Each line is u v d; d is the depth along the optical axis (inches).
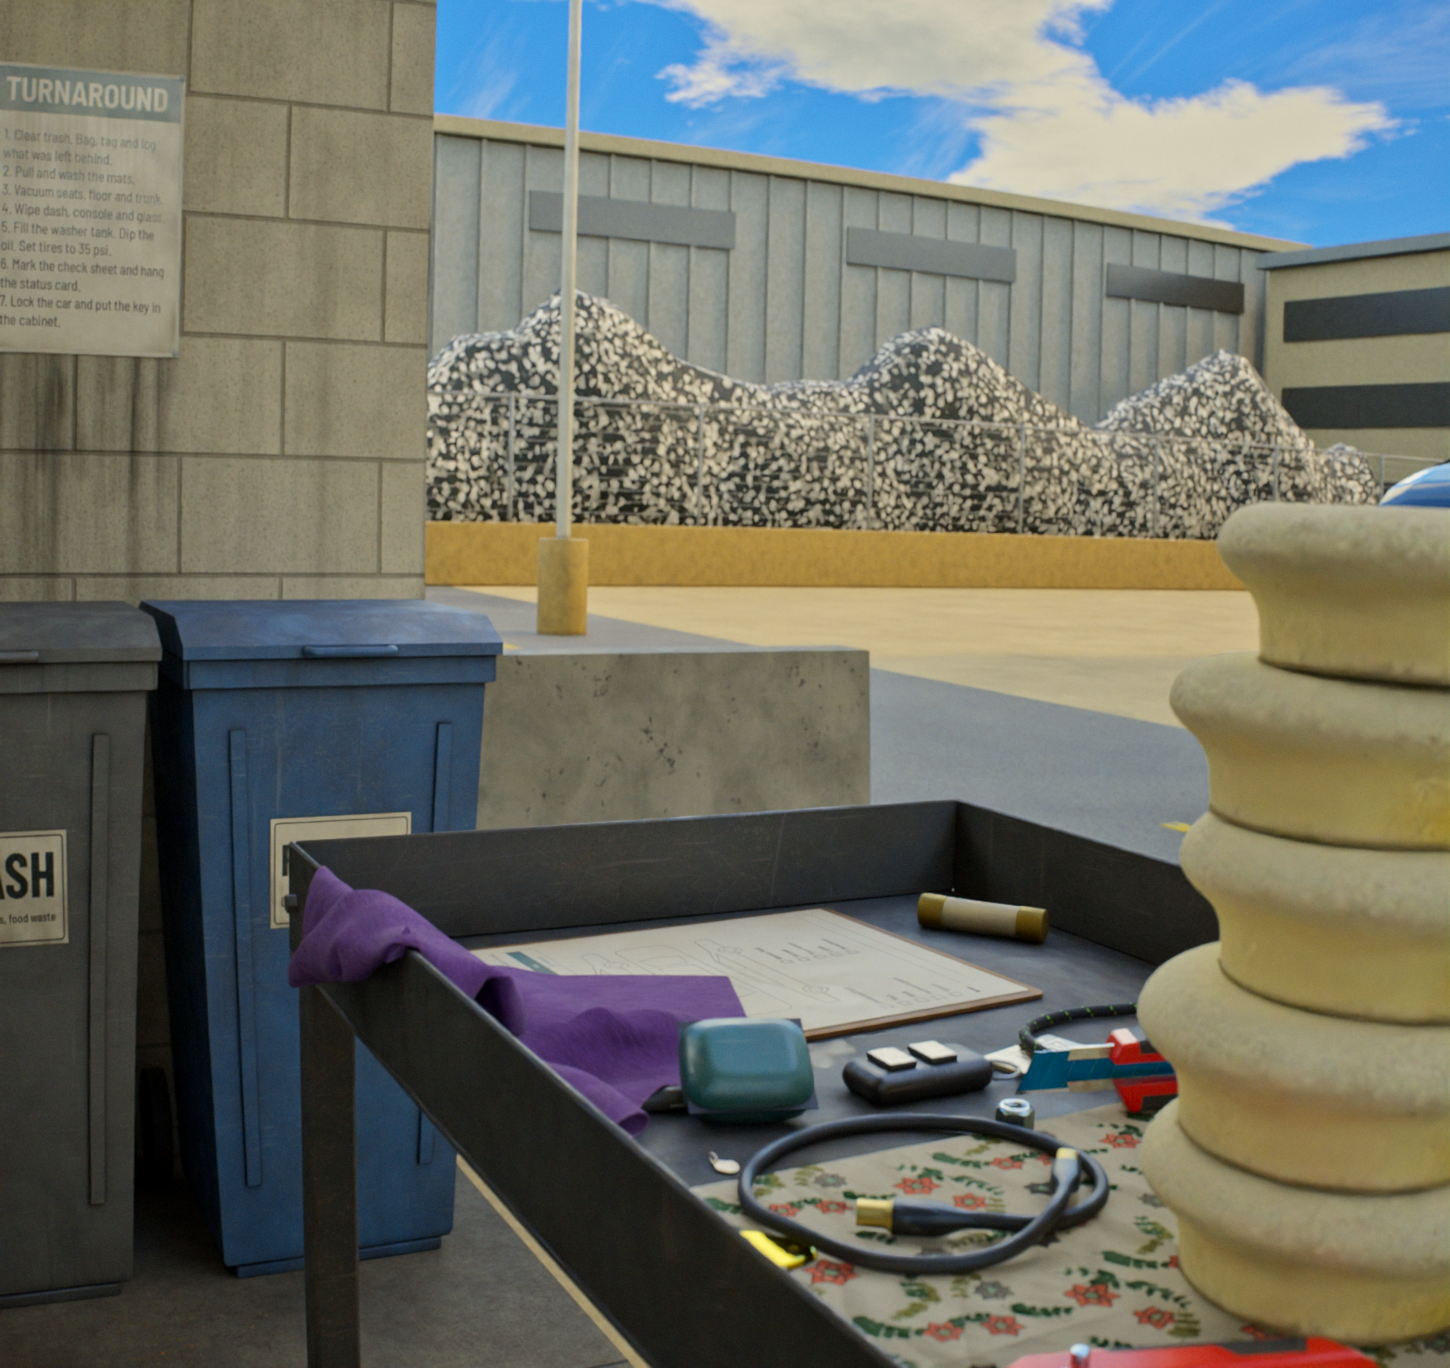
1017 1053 33.62
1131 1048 30.19
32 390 118.67
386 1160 112.05
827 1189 26.86
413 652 107.27
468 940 41.50
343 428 129.84
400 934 30.99
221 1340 99.83
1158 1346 19.84
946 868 48.42
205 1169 111.80
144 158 120.73
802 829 46.05
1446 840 21.32
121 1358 96.53
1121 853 42.00
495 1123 26.47
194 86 122.08
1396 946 20.87
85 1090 101.96
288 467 128.09
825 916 44.48
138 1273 107.83
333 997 35.91
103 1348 97.51
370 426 130.83
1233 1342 19.90
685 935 42.11
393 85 129.19
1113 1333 22.05
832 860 46.59
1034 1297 23.05
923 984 38.33
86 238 119.32
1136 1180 27.30
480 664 110.07
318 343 128.33
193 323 123.74
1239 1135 21.99
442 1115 29.00
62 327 119.11
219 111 123.14
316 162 126.96
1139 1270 23.91
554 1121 24.12
